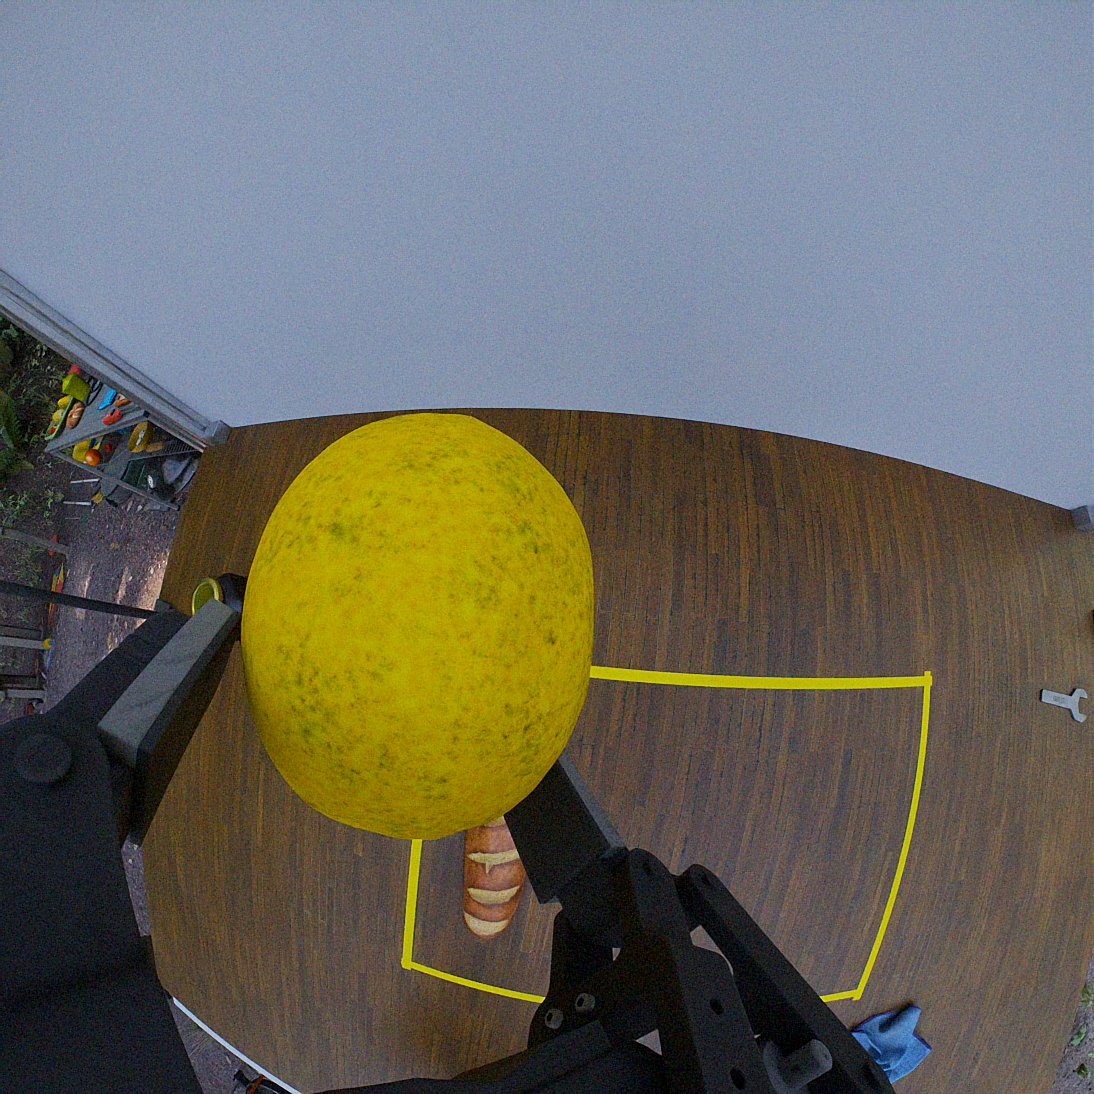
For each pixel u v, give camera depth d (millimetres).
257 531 496
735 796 308
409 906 323
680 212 185
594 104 125
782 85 82
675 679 354
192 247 209
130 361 358
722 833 299
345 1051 248
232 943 319
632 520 406
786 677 332
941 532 325
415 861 340
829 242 163
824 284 197
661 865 53
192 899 347
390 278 278
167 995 773
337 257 251
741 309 252
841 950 211
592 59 98
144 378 398
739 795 308
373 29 81
